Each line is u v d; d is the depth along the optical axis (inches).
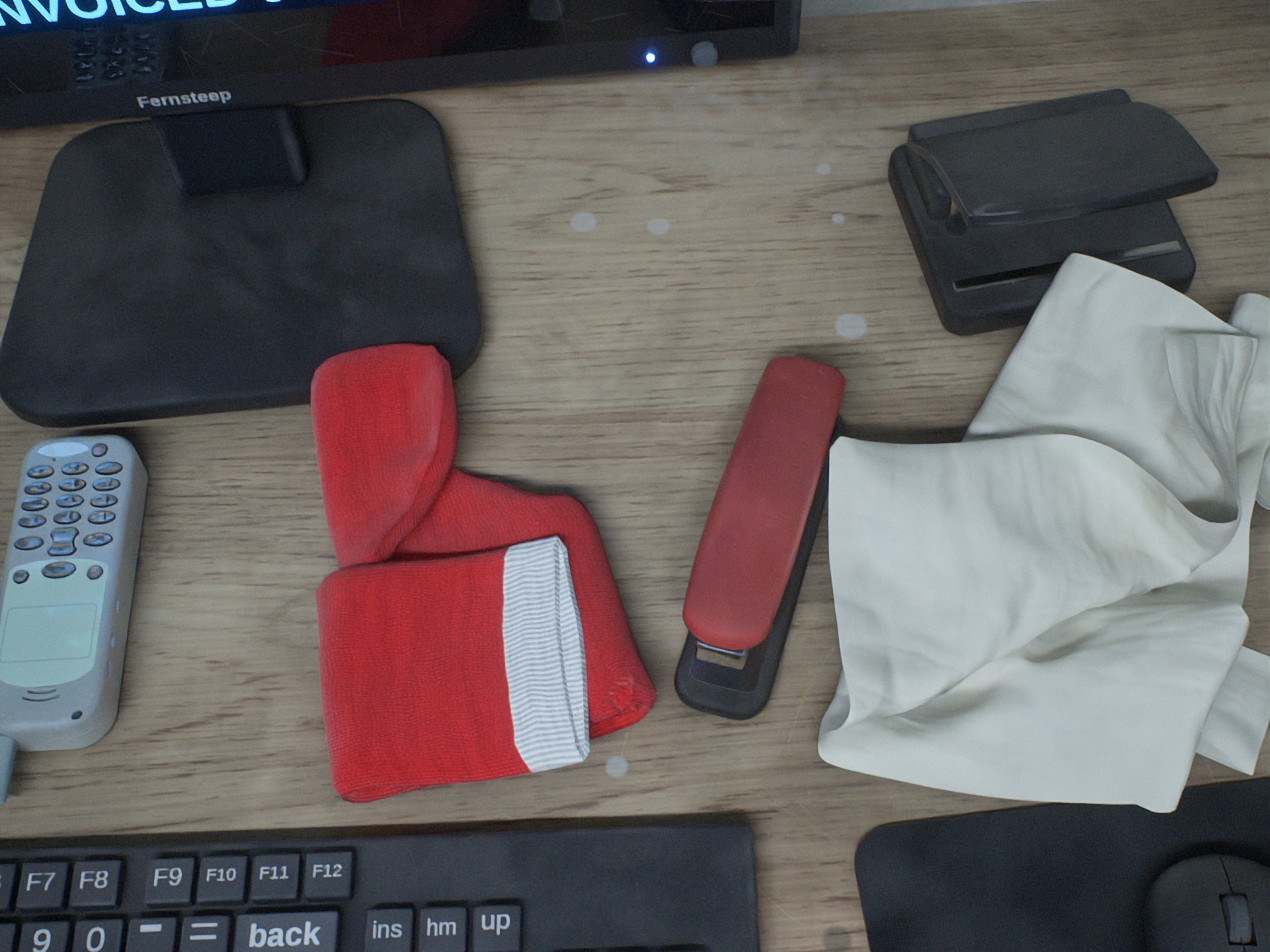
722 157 31.91
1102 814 24.78
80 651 25.80
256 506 28.15
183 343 29.18
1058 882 24.26
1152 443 26.75
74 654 25.77
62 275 30.04
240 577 27.45
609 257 30.72
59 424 28.70
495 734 24.94
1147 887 24.19
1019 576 25.24
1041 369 28.16
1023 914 24.04
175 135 29.55
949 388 29.00
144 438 28.93
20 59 25.98
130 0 25.21
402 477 27.29
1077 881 24.26
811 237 30.83
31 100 26.73
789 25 26.97
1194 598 26.11
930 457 26.19
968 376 29.12
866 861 24.51
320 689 26.36
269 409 29.17
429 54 26.71
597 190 31.57
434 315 29.34
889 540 25.75
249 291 29.73
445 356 28.87
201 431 28.97
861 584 25.65
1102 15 33.60
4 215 31.65
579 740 24.72
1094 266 27.92
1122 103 30.16
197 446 28.81
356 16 25.92
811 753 25.57
